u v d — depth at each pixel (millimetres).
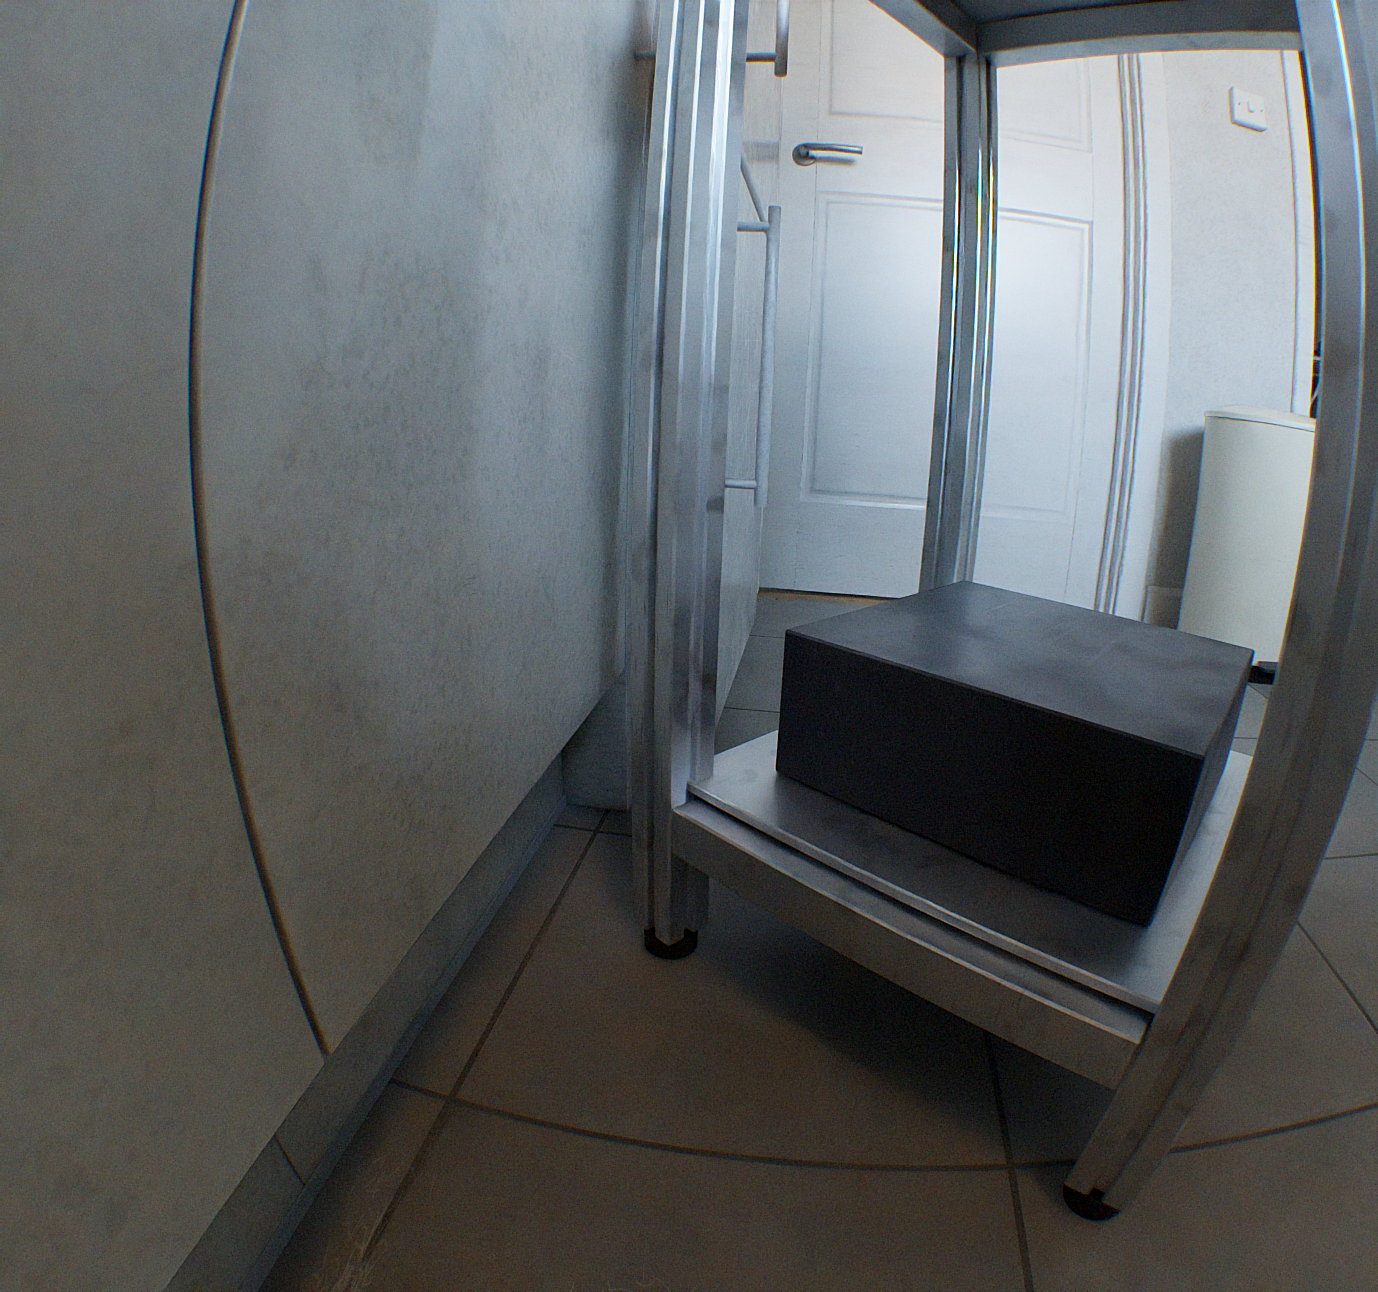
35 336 103
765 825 434
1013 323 1401
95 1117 109
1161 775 314
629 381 602
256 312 177
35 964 104
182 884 160
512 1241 272
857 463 1517
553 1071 395
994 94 580
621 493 612
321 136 185
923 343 1437
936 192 1348
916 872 386
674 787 464
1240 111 1118
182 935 157
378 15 190
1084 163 1285
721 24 358
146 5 99
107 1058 120
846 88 1309
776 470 1540
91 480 128
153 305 137
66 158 96
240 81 142
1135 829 326
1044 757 358
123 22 95
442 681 325
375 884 267
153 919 147
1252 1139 306
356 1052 336
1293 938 488
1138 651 455
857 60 1288
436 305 283
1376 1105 296
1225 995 232
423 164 249
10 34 67
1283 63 1068
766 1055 422
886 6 487
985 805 386
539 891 578
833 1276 265
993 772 381
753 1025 448
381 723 273
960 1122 362
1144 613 1444
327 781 236
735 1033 440
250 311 175
